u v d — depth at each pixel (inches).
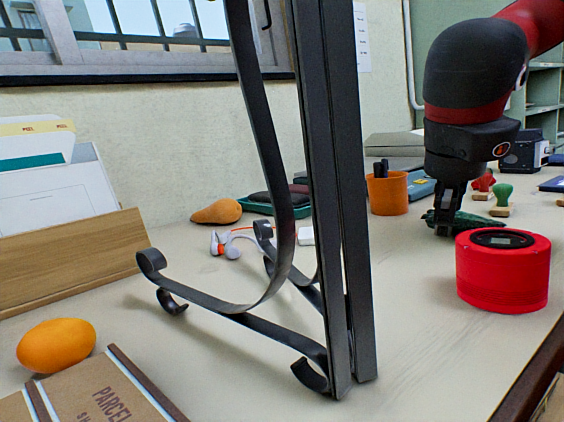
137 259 16.42
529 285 12.91
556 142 57.06
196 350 13.37
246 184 37.82
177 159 32.60
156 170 31.52
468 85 14.81
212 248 22.35
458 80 14.85
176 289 15.06
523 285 12.90
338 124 7.61
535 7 16.50
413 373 11.00
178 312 15.84
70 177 19.27
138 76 28.79
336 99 7.41
